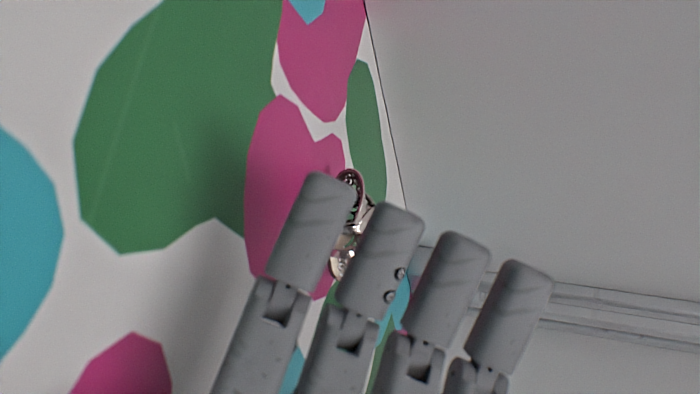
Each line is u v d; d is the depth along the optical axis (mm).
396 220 148
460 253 151
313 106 249
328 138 270
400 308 463
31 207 116
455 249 151
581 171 357
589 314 450
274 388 138
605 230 399
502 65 307
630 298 452
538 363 464
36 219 117
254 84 198
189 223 170
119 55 135
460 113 344
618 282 449
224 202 187
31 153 114
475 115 342
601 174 355
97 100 130
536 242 434
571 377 453
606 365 454
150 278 155
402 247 149
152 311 157
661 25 263
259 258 215
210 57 171
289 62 222
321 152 264
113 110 135
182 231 167
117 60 134
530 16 278
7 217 111
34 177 116
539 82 309
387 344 160
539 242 433
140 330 153
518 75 309
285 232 147
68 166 124
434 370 152
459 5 284
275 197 223
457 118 349
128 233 145
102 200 135
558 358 464
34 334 120
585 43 282
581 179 363
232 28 181
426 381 152
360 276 149
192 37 161
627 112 310
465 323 496
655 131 315
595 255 427
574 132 332
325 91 261
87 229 131
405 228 149
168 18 150
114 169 137
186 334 174
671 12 256
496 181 388
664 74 284
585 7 266
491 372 158
